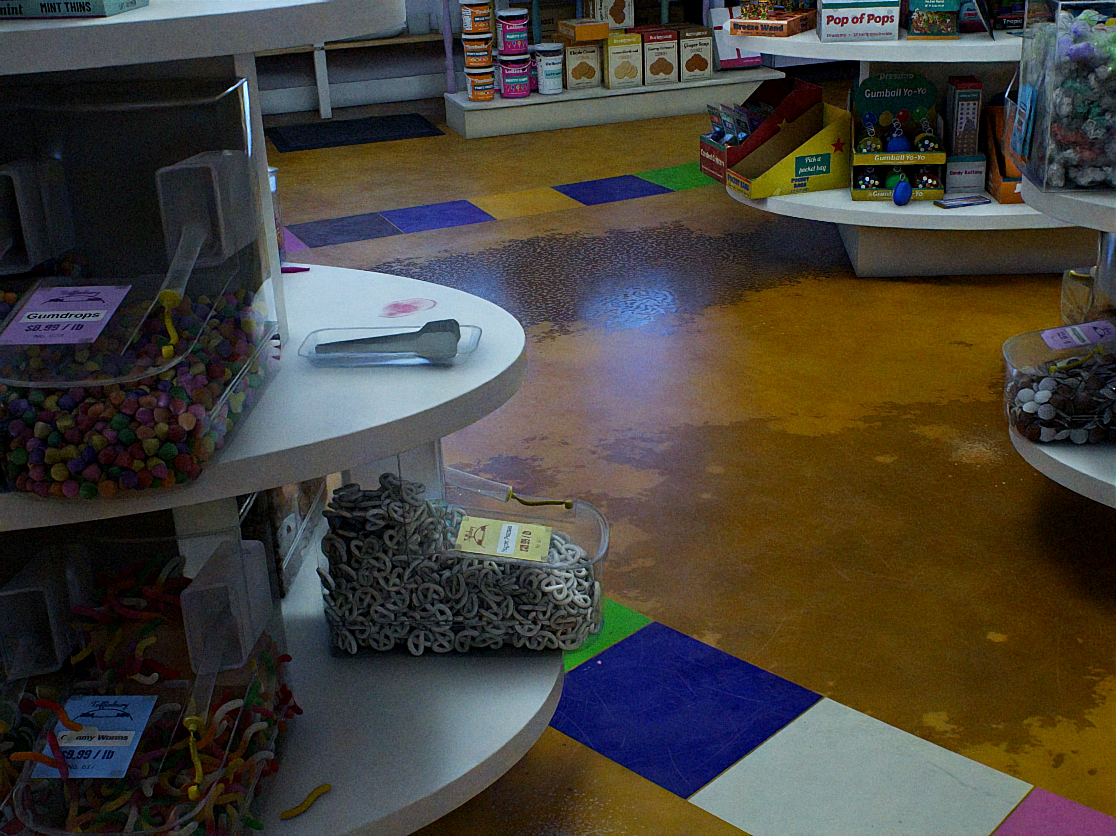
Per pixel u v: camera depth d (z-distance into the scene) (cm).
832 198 393.4
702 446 298.1
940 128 391.5
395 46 674.8
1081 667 216.8
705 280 402.8
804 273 404.8
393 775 163.6
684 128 596.2
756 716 208.7
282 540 203.1
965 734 202.6
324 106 649.7
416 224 472.5
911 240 394.0
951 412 308.7
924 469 283.1
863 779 194.2
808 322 366.4
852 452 292.0
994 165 384.6
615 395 326.3
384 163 559.9
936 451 290.7
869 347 347.7
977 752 198.6
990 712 207.2
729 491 277.9
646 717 209.7
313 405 153.4
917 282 392.7
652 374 337.4
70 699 153.2
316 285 193.6
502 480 287.1
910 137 397.9
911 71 397.9
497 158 559.2
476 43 586.1
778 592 241.4
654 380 333.8
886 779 193.9
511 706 175.3
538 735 175.3
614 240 444.6
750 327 364.8
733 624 232.6
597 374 339.0
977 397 315.8
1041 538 254.8
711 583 245.2
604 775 197.6
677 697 214.0
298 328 177.3
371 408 151.9
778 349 349.2
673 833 185.7
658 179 515.4
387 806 158.5
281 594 200.6
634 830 186.6
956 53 357.0
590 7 614.9
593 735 206.1
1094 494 227.5
